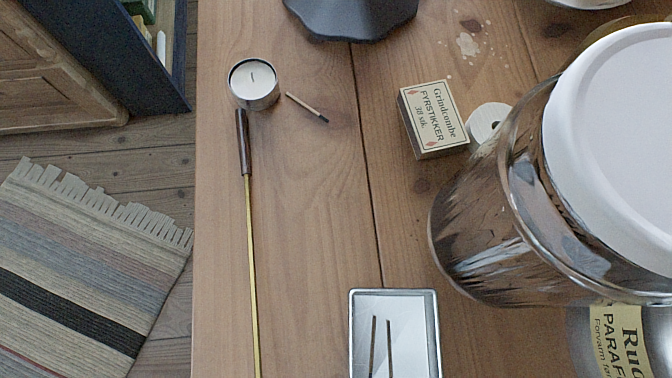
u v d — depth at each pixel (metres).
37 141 1.120
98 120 1.046
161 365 0.927
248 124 0.285
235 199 0.266
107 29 0.807
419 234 0.258
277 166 0.274
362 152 0.278
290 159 0.276
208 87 0.295
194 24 1.256
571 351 0.233
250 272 0.229
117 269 0.994
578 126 0.106
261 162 0.275
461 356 0.234
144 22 1.043
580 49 0.262
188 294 0.981
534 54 0.305
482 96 0.293
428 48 0.307
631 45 0.116
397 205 0.265
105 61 0.901
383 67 0.301
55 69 0.839
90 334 0.944
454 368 0.232
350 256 0.254
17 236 1.022
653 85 0.111
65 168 1.093
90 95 0.942
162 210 1.053
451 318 0.241
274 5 0.321
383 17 0.303
